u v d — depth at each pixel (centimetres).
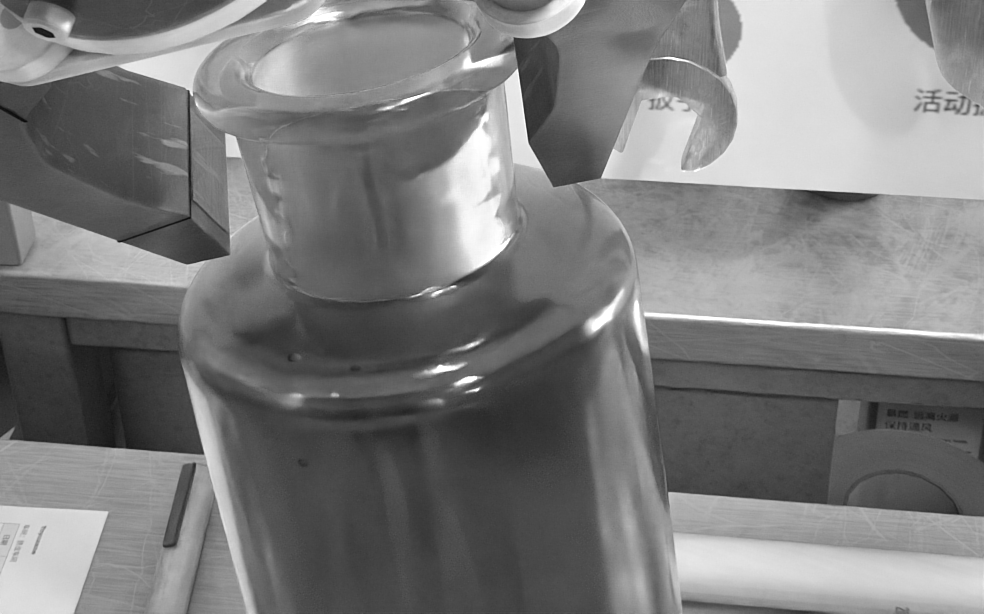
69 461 76.9
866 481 123.4
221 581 71.1
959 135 61.4
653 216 96.0
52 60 23.6
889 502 125.2
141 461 76.7
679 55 55.4
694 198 97.2
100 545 72.9
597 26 26.8
